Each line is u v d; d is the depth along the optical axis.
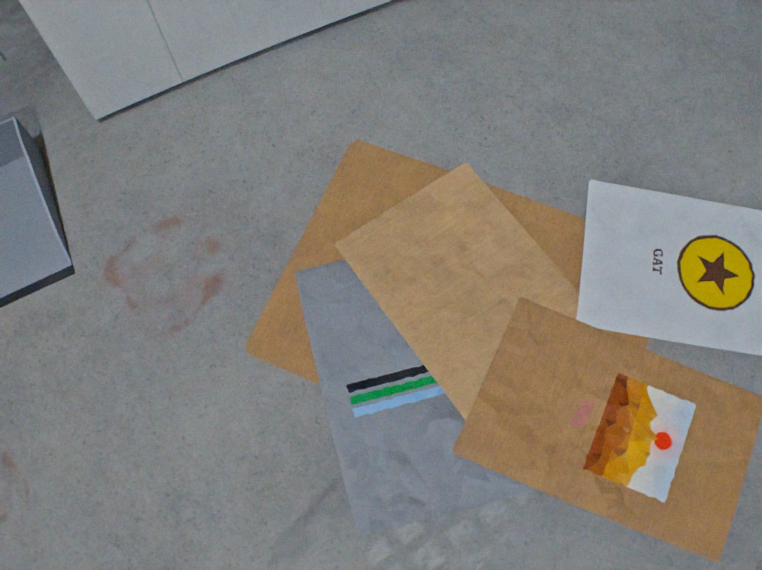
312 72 0.856
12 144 0.797
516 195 0.779
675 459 0.663
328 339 0.722
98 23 0.708
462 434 0.678
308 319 0.730
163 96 0.851
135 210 0.790
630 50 0.858
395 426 0.686
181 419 0.697
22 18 0.847
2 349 0.730
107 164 0.816
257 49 0.853
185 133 0.828
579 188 0.783
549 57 0.855
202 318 0.738
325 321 0.729
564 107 0.826
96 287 0.755
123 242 0.775
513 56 0.857
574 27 0.874
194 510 0.662
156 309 0.743
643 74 0.843
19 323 0.741
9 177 0.812
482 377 0.700
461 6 0.891
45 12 0.664
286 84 0.850
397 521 0.652
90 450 0.686
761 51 0.855
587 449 0.670
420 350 0.712
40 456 0.684
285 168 0.804
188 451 0.684
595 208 0.769
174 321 0.737
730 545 0.630
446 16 0.885
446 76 0.847
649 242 0.752
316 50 0.870
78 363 0.722
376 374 0.706
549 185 0.785
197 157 0.814
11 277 0.760
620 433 0.675
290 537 0.650
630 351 0.705
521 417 0.683
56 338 0.733
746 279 0.733
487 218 0.768
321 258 0.758
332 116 0.830
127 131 0.833
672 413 0.681
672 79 0.839
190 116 0.838
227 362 0.718
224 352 0.723
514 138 0.810
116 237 0.778
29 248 0.773
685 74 0.842
